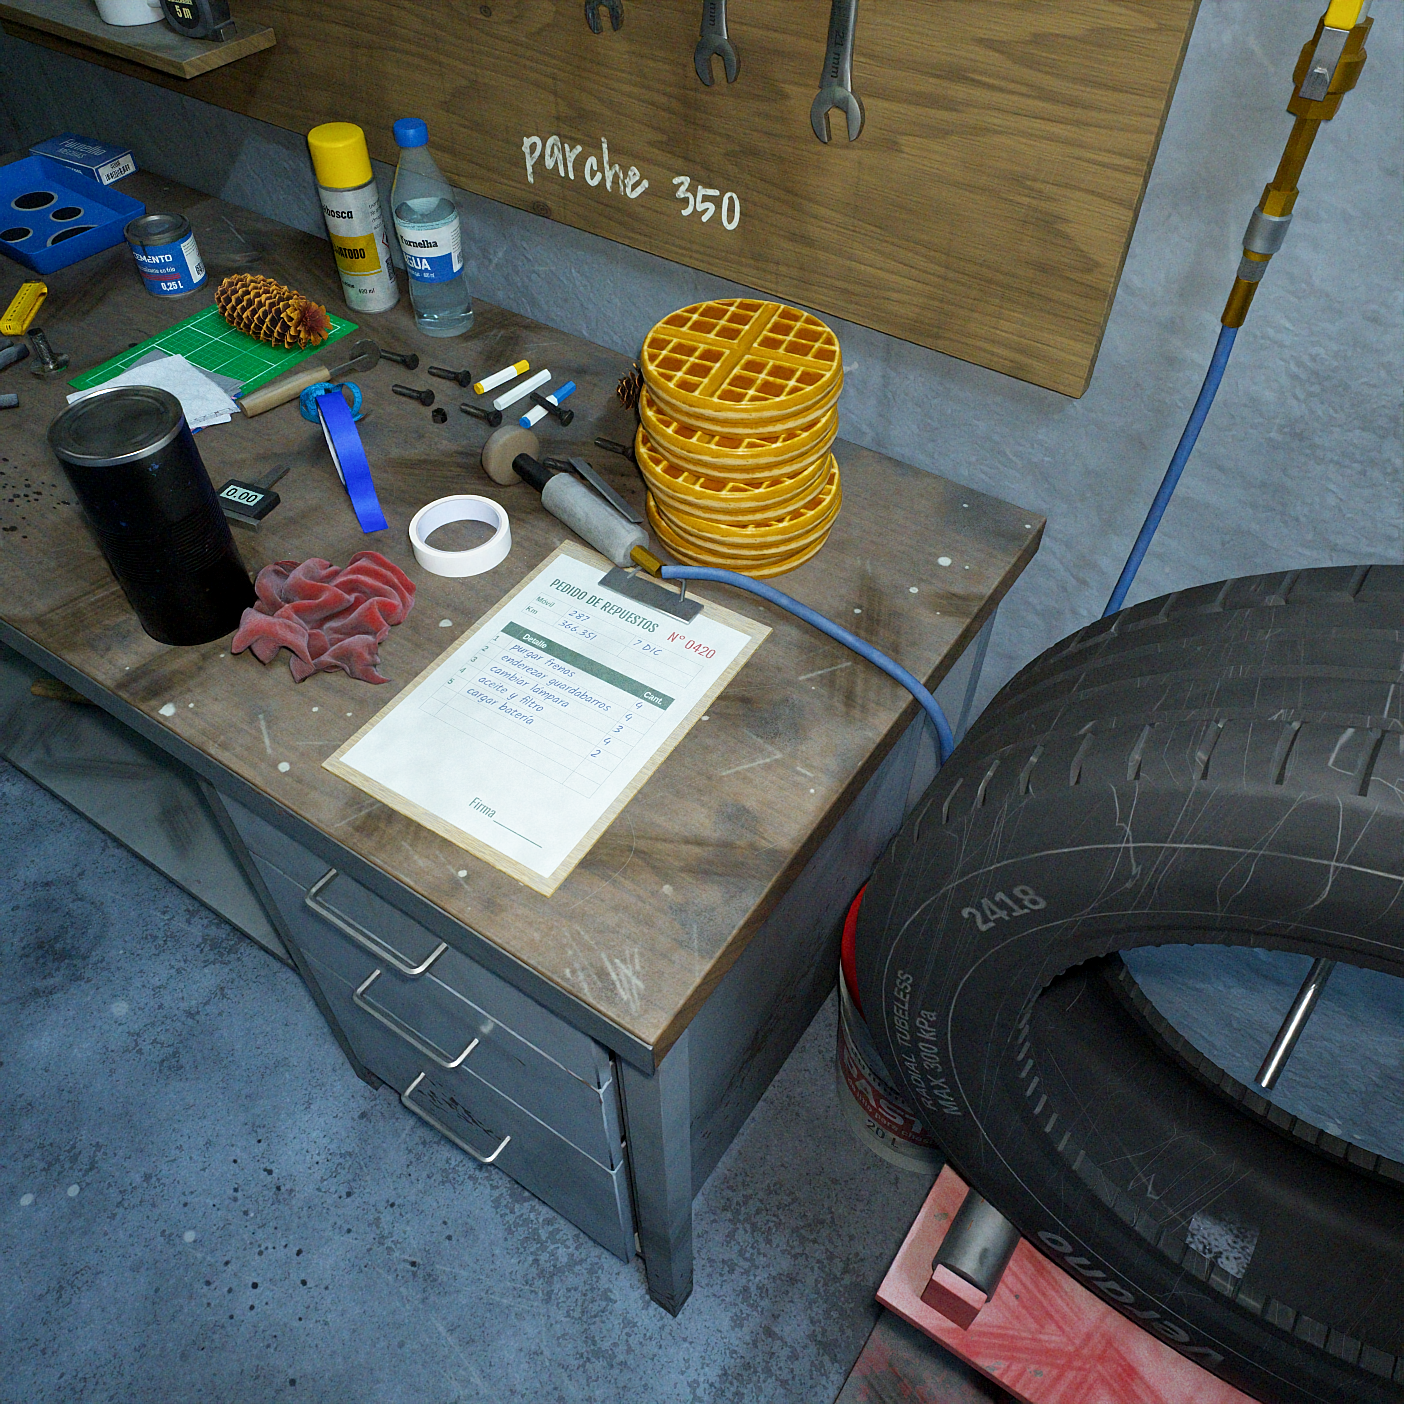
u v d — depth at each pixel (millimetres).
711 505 980
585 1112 1032
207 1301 1440
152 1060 1651
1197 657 535
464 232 1364
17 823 1927
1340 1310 822
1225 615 553
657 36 1030
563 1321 1427
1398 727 452
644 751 923
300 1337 1414
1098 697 559
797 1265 1471
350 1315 1430
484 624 1021
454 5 1136
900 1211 1516
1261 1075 989
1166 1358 857
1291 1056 1449
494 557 1070
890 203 1003
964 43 883
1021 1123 755
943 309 1039
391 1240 1489
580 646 1001
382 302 1372
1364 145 796
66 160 1592
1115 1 808
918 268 1027
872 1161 1559
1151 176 888
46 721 1841
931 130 941
